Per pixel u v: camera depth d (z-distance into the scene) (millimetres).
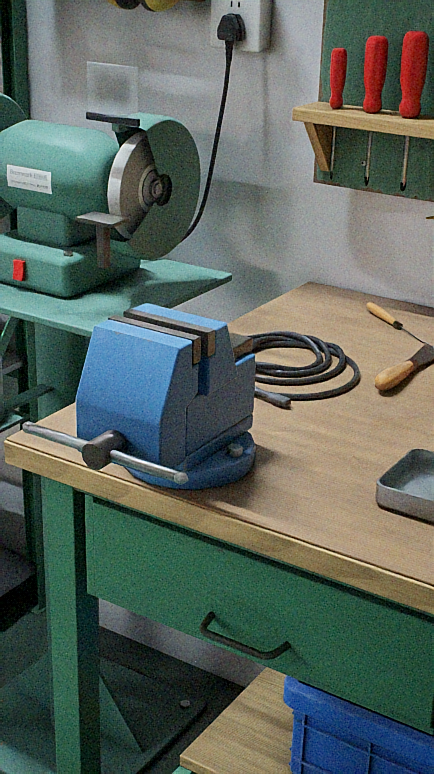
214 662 2138
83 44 1839
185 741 1974
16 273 1590
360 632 1061
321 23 1602
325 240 1712
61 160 1530
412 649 1034
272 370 1385
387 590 995
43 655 2188
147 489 1117
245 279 1815
